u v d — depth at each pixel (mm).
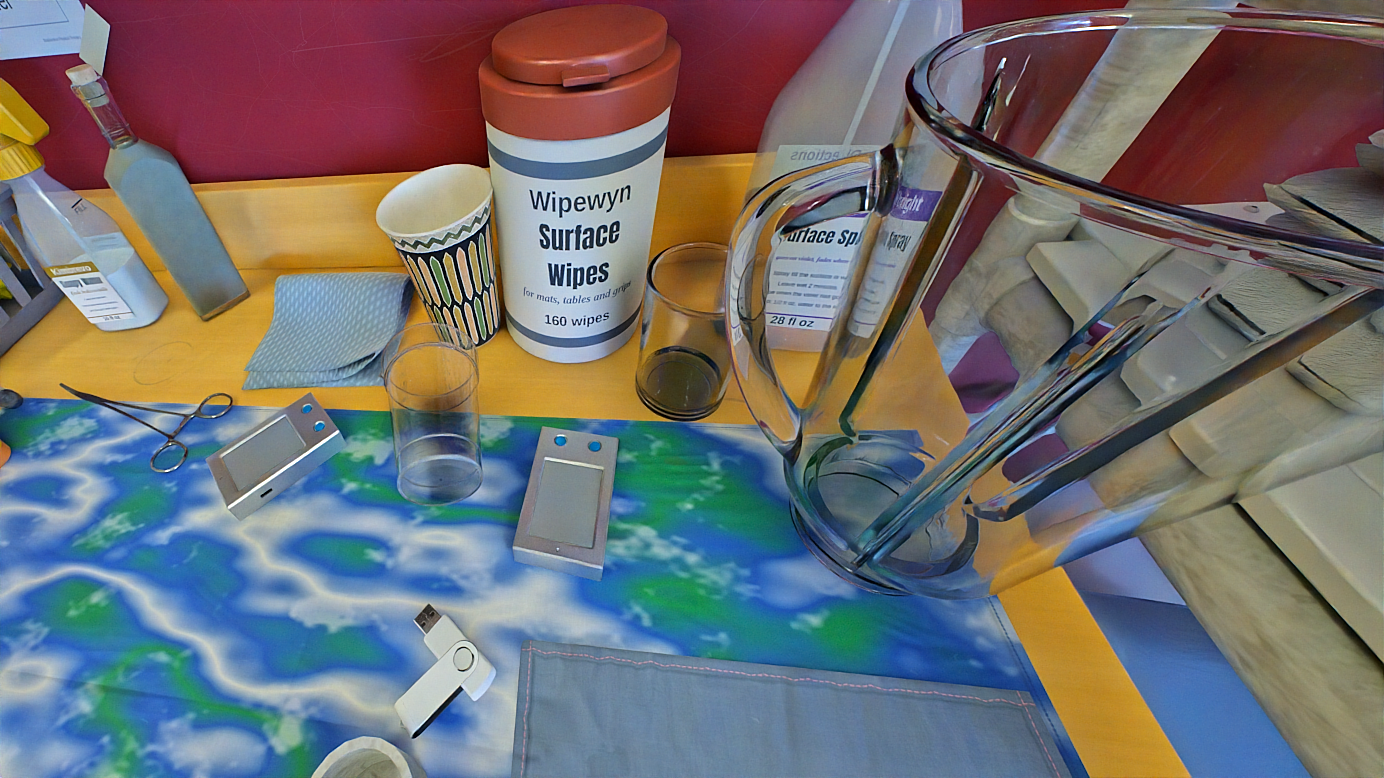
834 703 215
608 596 257
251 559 295
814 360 346
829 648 230
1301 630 194
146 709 248
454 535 290
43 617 287
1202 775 339
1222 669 374
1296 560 198
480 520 294
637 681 229
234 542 304
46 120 452
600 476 286
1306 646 192
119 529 320
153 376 420
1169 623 398
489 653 246
